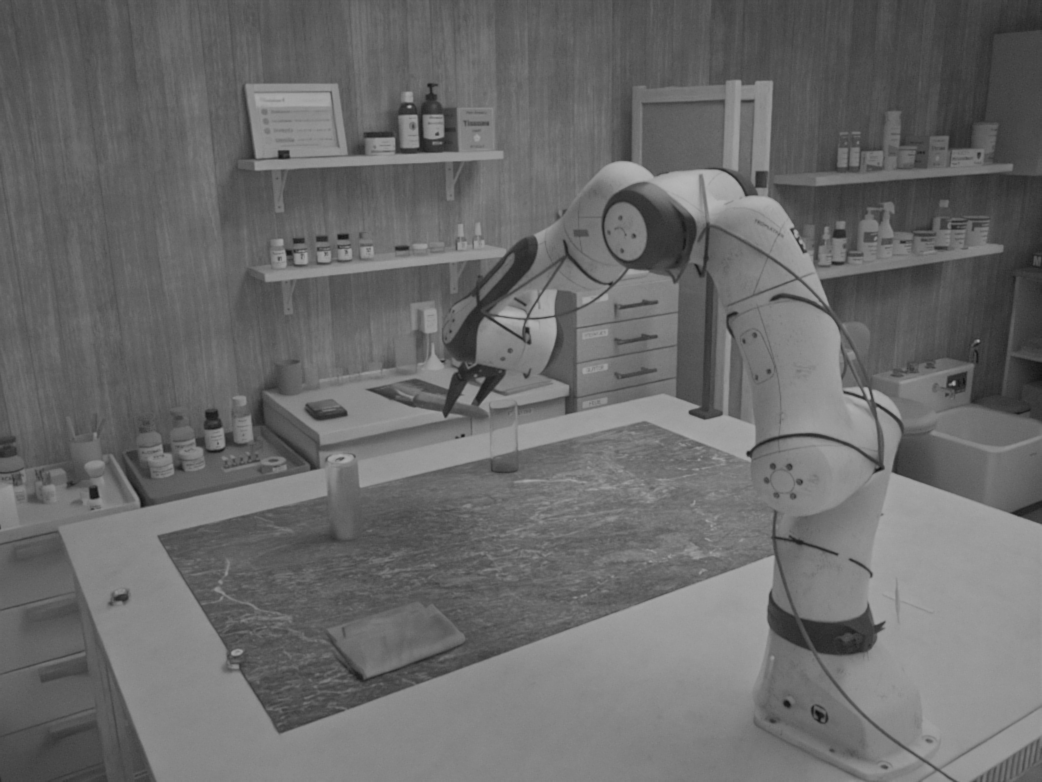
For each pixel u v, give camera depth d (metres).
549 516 1.716
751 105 2.716
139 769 2.193
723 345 2.767
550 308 1.449
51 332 2.298
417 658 1.259
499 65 2.779
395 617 1.362
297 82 2.479
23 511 2.076
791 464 0.973
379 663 1.241
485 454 2.048
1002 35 3.936
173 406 2.496
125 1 2.223
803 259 1.041
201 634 1.347
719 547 1.579
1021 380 4.631
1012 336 4.502
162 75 2.302
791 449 0.976
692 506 1.746
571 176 3.000
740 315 1.054
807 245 3.447
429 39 2.646
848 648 1.048
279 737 1.117
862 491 1.076
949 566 1.500
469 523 1.694
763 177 2.734
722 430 2.171
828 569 1.059
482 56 2.744
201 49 2.336
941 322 4.222
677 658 1.263
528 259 1.275
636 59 3.032
